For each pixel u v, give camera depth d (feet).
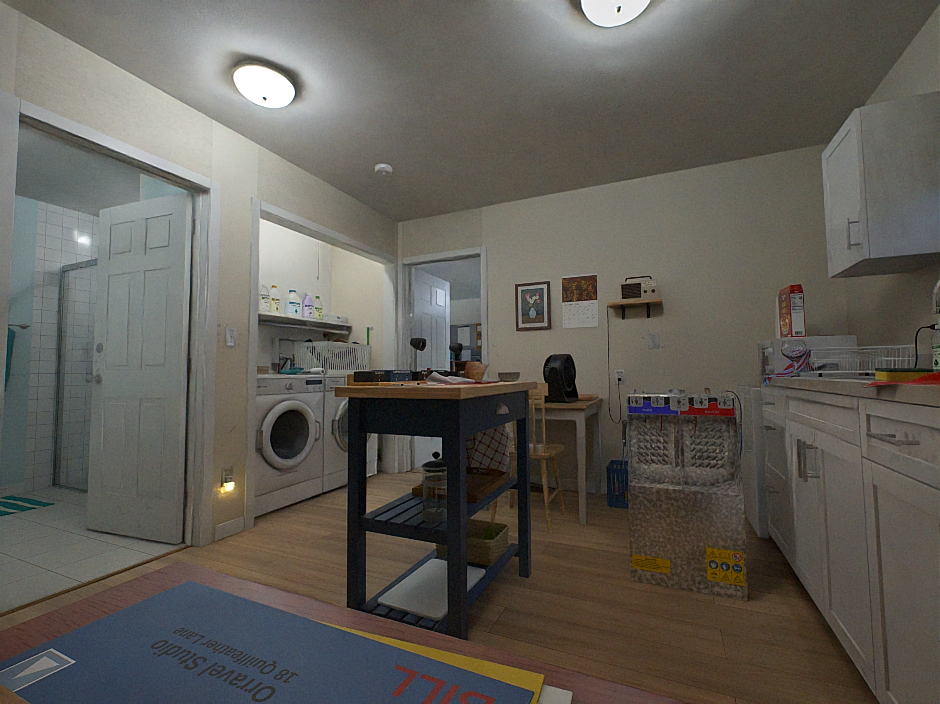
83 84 6.303
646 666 4.433
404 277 13.601
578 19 5.898
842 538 4.153
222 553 7.343
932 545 2.728
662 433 7.094
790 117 8.233
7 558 7.222
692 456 6.693
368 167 10.070
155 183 9.546
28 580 6.434
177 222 8.077
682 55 6.589
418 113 7.996
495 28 6.039
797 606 5.531
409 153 9.447
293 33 6.094
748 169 9.774
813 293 9.161
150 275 8.284
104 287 8.688
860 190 5.815
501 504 9.927
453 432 4.425
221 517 8.029
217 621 0.777
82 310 12.622
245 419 8.552
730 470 6.444
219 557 7.183
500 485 6.145
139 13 5.733
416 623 4.551
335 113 7.972
